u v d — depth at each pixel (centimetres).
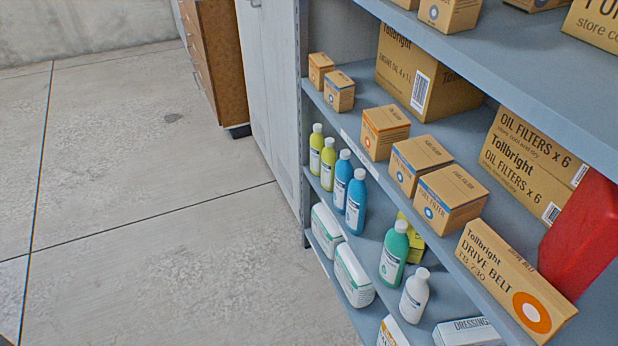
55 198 210.4
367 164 96.6
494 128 84.9
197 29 209.7
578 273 57.7
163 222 197.9
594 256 54.6
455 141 100.6
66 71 313.7
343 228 127.8
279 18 132.9
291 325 158.1
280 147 182.8
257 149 240.6
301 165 151.7
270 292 169.0
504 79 51.1
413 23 65.1
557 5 69.0
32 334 155.6
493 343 96.6
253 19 164.9
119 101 280.9
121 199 209.8
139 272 176.5
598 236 52.4
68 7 309.9
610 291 69.1
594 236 52.8
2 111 271.9
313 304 164.8
